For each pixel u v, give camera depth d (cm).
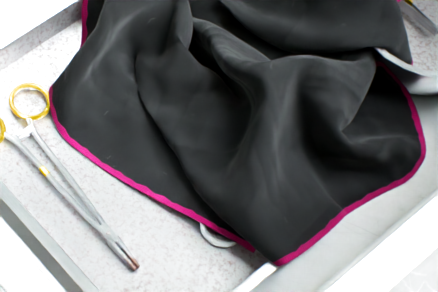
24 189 70.4
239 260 68.1
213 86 72.2
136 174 70.8
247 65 68.5
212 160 69.9
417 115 74.0
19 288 46.8
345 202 70.6
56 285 47.1
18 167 71.2
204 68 71.9
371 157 69.7
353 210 70.4
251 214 66.0
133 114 72.5
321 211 68.0
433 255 48.3
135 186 70.4
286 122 69.3
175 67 72.0
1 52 74.3
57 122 72.6
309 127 70.3
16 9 78.5
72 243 68.4
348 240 69.3
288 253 65.7
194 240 68.8
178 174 70.5
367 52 72.3
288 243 66.1
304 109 70.0
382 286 47.3
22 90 74.5
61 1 76.6
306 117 70.1
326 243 69.2
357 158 69.8
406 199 71.0
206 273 67.6
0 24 77.7
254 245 66.2
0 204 70.0
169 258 68.1
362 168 71.2
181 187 70.0
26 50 75.9
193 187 70.0
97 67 73.6
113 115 72.7
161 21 74.2
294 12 75.3
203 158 69.9
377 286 47.3
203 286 67.1
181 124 71.2
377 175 71.6
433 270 47.9
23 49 75.6
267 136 66.5
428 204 49.6
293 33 74.2
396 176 71.4
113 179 71.0
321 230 67.3
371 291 47.2
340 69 69.4
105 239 68.2
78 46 76.6
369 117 74.3
